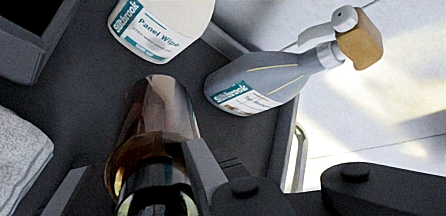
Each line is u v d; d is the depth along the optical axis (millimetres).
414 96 534
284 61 363
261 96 399
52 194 80
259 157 486
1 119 268
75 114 330
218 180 61
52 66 327
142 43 368
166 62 415
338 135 725
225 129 457
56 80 326
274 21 477
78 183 74
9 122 272
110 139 347
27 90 305
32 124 284
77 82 340
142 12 324
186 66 442
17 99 296
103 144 341
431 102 534
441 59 443
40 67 255
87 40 360
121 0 338
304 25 467
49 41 236
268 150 502
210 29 456
